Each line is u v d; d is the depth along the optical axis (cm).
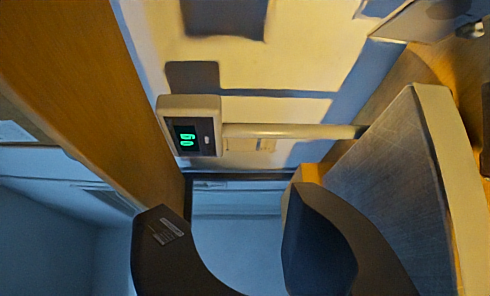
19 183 131.7
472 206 26.1
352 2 40.0
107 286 253.3
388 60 52.5
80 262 235.2
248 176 106.6
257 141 86.1
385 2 39.4
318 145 90.6
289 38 47.7
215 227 213.7
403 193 32.4
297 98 65.4
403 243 31.3
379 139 39.1
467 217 25.5
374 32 34.8
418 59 42.7
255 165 105.8
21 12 16.5
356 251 9.0
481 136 29.4
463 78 32.4
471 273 22.6
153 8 40.2
